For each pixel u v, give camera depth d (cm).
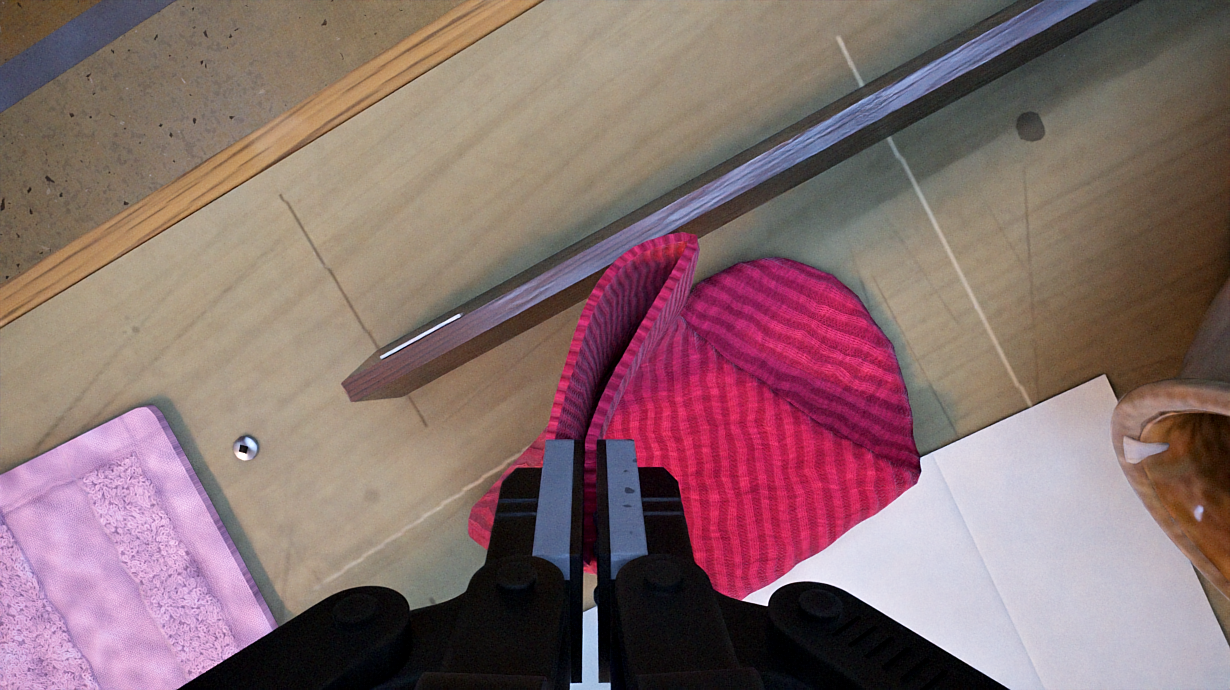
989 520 23.0
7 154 104.6
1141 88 21.4
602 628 10.9
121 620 24.6
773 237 22.4
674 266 16.4
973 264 22.2
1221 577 18.9
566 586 10.4
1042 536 23.0
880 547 23.3
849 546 23.3
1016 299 22.3
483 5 22.0
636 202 22.5
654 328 15.1
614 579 10.6
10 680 25.0
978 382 22.6
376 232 23.0
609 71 22.0
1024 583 23.2
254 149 22.8
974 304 22.3
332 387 23.6
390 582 24.4
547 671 8.3
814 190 22.2
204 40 101.3
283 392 23.7
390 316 23.3
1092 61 21.3
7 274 106.7
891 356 22.2
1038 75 21.5
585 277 19.6
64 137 103.9
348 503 24.1
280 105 101.8
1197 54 21.2
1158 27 21.2
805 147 18.9
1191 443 17.6
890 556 23.3
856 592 23.5
